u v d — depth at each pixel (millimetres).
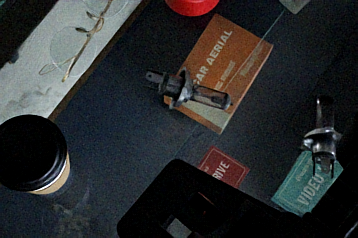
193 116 1066
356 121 259
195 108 1040
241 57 1059
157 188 307
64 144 601
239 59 1058
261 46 1063
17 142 592
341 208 267
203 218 300
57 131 602
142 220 305
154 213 305
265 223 235
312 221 257
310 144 693
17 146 592
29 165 589
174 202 304
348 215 265
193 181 305
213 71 1054
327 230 255
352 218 254
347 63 896
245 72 1053
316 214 271
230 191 301
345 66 895
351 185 265
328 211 270
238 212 234
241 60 1058
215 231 220
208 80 1050
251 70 1054
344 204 267
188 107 1041
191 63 1056
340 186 267
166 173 308
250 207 237
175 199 305
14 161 589
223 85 1049
